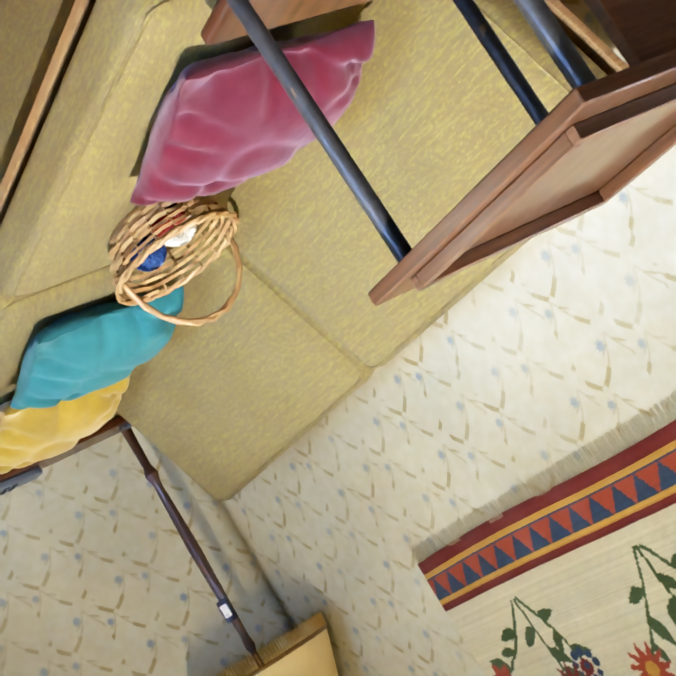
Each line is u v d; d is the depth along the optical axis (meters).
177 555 4.062
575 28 1.994
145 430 3.346
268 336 2.759
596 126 1.094
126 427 3.491
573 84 1.094
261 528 4.053
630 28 1.132
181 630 3.964
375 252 2.391
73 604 3.854
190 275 2.471
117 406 3.078
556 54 1.096
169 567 4.033
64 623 3.818
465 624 3.370
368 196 1.368
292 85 1.393
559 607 3.044
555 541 2.962
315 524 3.786
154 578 3.997
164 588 3.997
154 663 3.884
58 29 1.952
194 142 1.870
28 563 3.847
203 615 4.015
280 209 2.461
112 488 4.062
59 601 3.839
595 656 3.007
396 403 3.255
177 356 3.023
